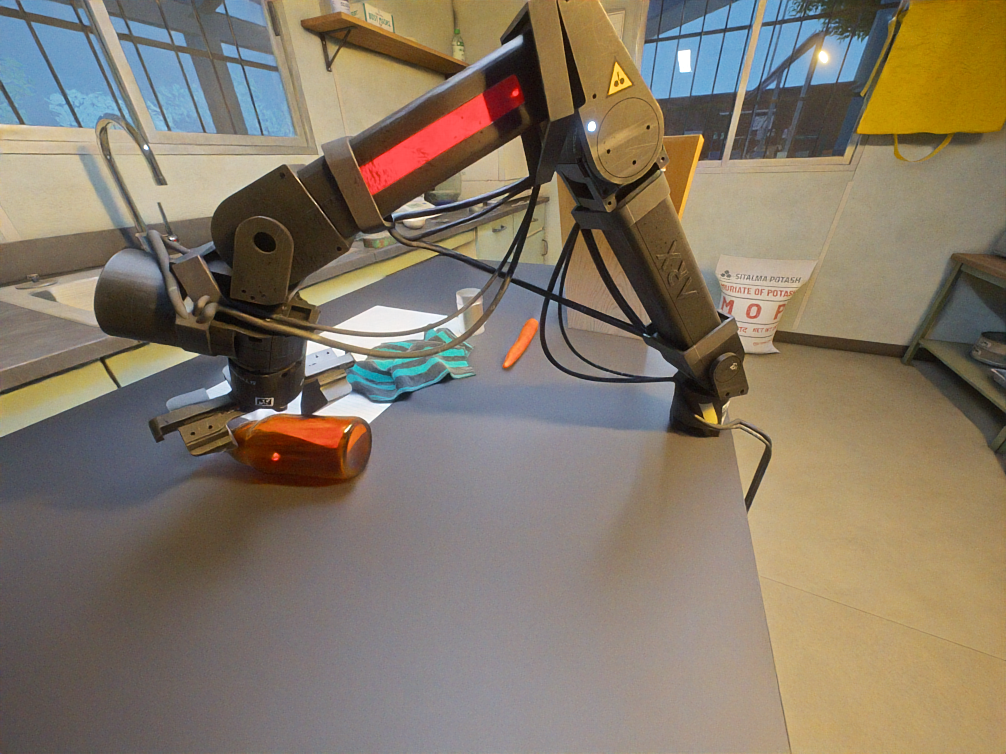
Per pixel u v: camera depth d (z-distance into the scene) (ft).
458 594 0.968
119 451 1.500
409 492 1.269
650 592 0.960
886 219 6.377
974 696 2.770
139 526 1.183
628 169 0.868
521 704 0.772
